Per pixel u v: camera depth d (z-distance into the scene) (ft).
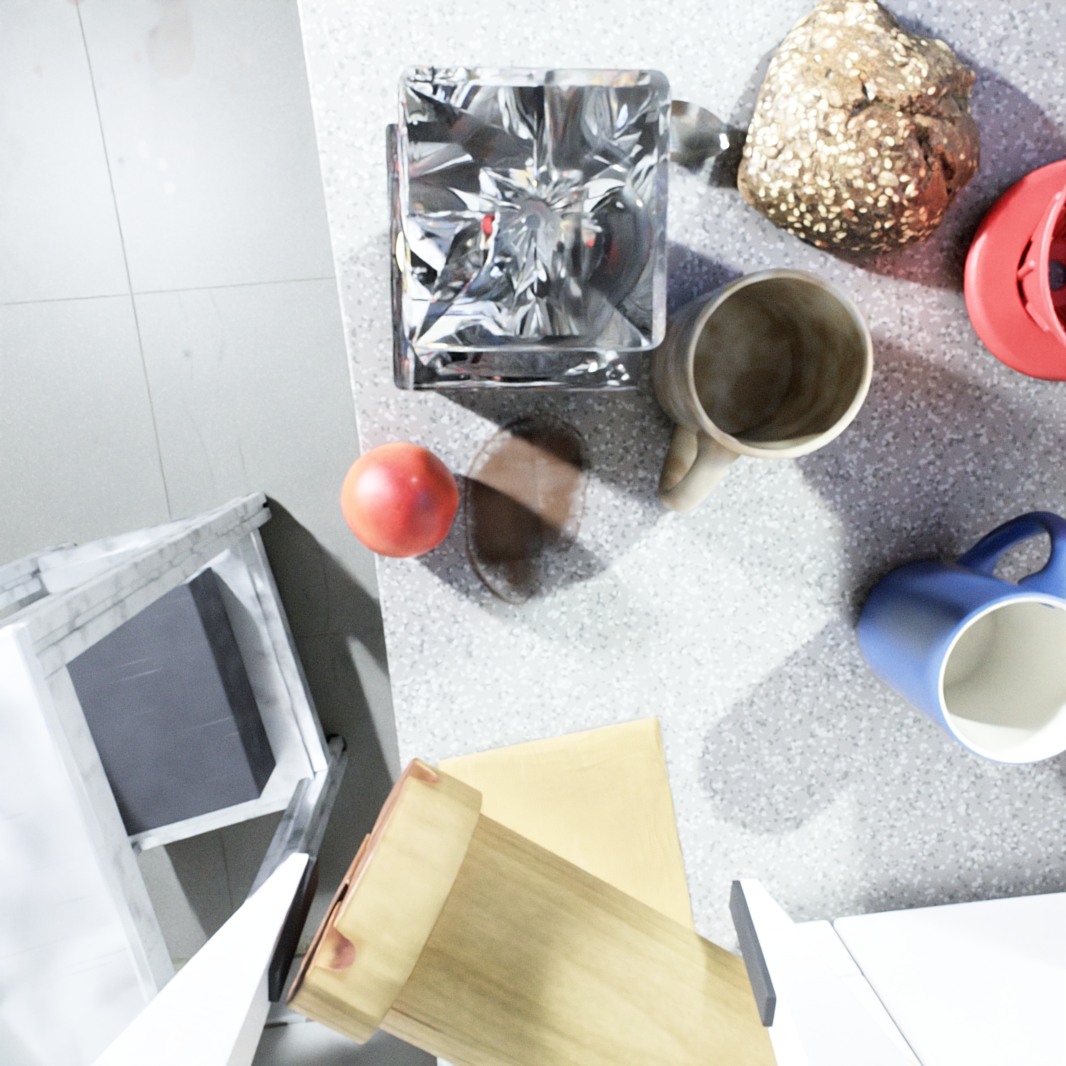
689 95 1.592
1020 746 1.508
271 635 4.217
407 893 0.576
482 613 1.706
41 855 2.179
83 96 4.257
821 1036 0.540
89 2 4.203
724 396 1.650
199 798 3.930
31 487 4.501
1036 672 1.616
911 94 1.486
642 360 1.654
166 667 3.837
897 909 1.849
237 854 4.845
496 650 1.718
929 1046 1.460
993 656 1.734
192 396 4.482
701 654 1.745
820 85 1.496
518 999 0.587
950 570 1.621
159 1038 0.508
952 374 1.694
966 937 1.702
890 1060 0.528
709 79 1.590
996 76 1.620
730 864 1.813
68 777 2.160
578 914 0.618
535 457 1.667
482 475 1.665
